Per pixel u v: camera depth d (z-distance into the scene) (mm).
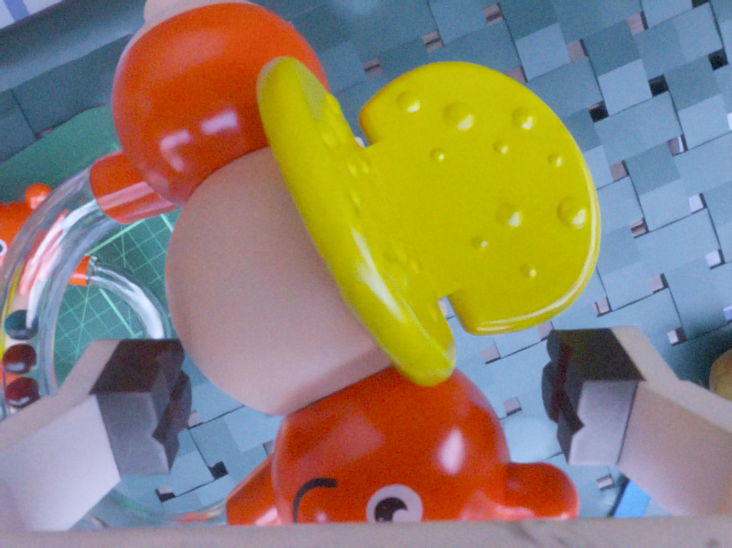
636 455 93
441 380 81
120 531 59
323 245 69
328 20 303
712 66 337
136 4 297
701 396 86
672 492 89
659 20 309
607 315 334
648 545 55
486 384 337
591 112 342
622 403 92
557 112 314
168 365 101
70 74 302
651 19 309
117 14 297
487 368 336
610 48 310
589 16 306
